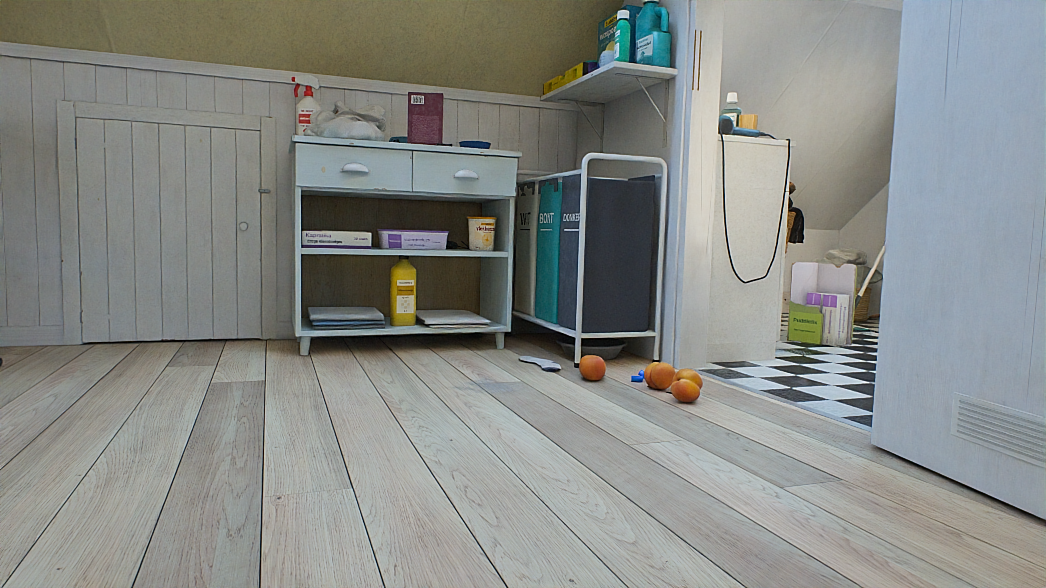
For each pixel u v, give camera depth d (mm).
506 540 986
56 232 2425
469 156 2475
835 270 3013
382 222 2765
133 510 1054
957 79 1270
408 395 1843
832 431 1607
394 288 2519
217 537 970
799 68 3151
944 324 1295
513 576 883
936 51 1320
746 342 2508
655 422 1645
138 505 1073
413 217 2806
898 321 1411
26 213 2390
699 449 1439
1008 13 1167
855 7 2919
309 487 1170
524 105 2963
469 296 2919
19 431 1433
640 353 2560
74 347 2414
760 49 3009
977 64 1228
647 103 2504
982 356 1211
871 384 2158
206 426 1506
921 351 1349
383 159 2372
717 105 2286
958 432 1257
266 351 2444
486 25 2633
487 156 2498
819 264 3065
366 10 2482
